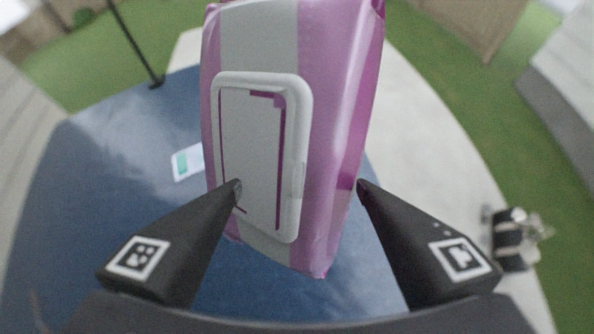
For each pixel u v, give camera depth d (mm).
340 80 82
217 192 109
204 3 3489
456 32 2594
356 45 76
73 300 269
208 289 320
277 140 103
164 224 73
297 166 102
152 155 462
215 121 128
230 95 112
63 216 369
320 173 101
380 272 334
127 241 59
